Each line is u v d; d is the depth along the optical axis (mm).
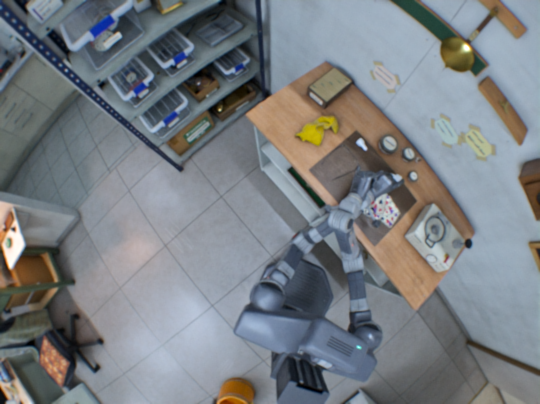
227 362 1693
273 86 1784
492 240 871
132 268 1790
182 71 1081
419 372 1658
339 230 777
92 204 1861
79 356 1659
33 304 1541
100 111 1990
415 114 868
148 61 1097
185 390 1649
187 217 1846
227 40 1108
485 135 620
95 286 1763
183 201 1863
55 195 1875
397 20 595
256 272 1792
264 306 783
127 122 1046
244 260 1804
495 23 329
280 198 1866
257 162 1904
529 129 440
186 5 759
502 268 884
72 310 1725
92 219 1843
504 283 914
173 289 1771
